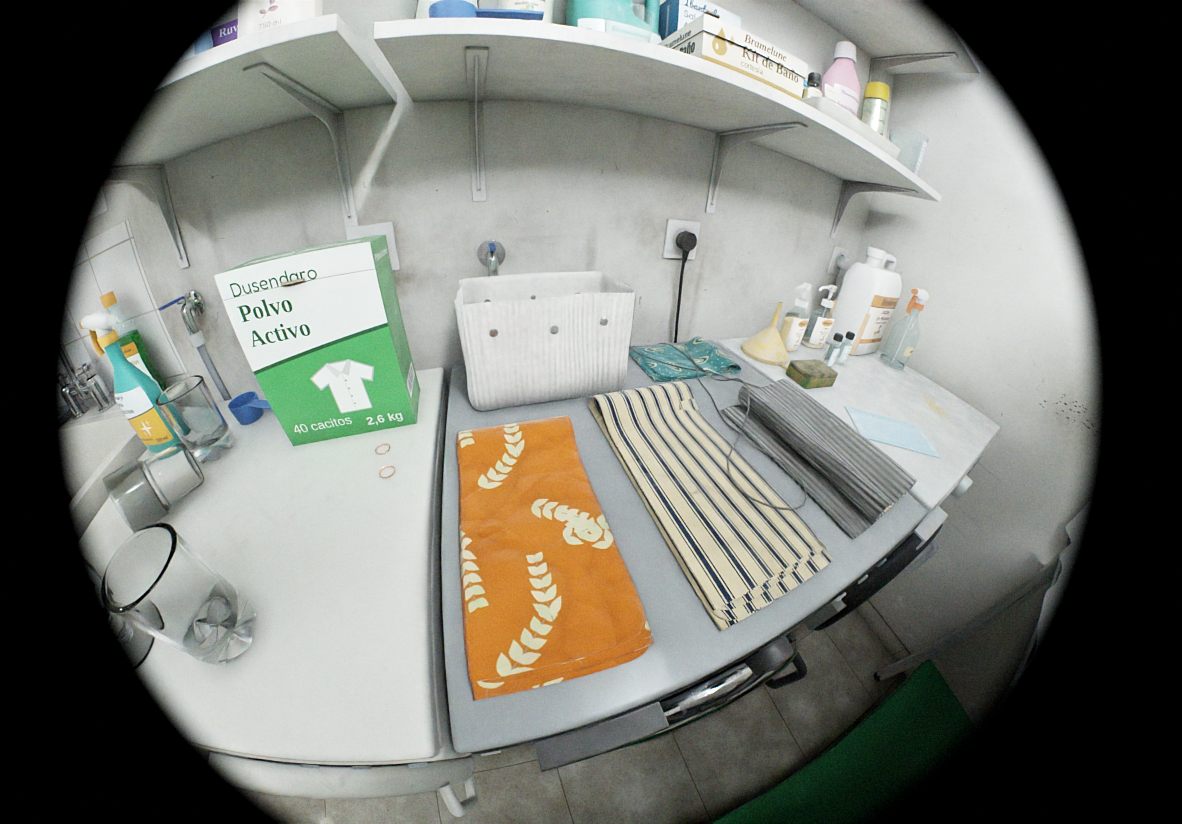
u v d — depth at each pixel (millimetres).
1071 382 285
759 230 666
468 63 254
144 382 265
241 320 262
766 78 286
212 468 307
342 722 138
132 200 234
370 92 292
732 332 818
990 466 486
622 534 297
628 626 217
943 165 468
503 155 453
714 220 623
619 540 291
